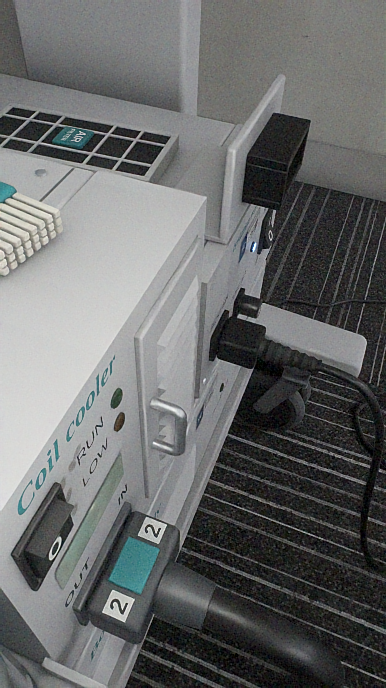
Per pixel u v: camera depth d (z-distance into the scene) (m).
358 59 1.028
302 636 0.267
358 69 1.040
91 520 0.244
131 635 0.259
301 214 1.163
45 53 0.502
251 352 0.385
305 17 1.011
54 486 0.189
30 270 0.228
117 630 0.262
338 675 0.276
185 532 0.504
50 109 0.465
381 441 0.421
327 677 0.270
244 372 0.620
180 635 0.619
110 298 0.219
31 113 0.435
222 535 0.697
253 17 1.044
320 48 1.039
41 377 0.191
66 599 0.247
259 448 0.783
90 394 0.198
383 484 0.751
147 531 0.284
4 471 0.167
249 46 1.084
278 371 0.721
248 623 0.263
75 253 0.236
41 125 0.423
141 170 0.385
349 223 1.148
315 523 0.712
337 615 0.638
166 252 0.239
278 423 0.767
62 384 0.190
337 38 1.016
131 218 0.254
